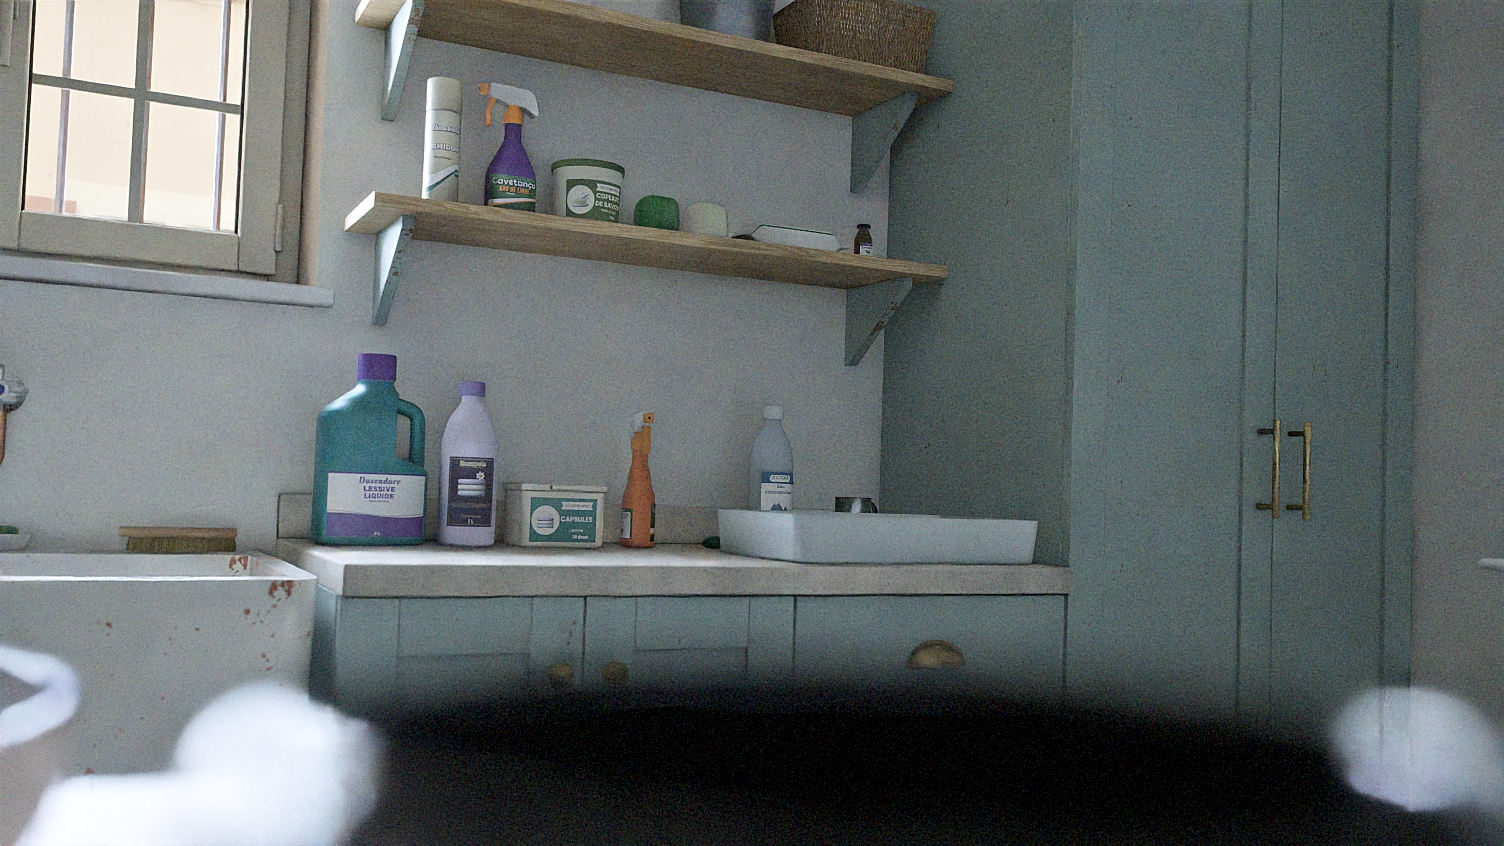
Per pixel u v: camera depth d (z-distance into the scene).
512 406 2.277
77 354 1.982
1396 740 0.101
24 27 2.107
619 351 2.368
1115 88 2.176
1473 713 2.351
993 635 2.004
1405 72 2.481
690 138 2.441
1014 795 0.131
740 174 2.485
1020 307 2.237
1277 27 2.334
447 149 2.087
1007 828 0.131
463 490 2.031
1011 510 2.230
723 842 0.133
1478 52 2.410
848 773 0.135
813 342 2.547
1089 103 2.140
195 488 2.049
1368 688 2.407
